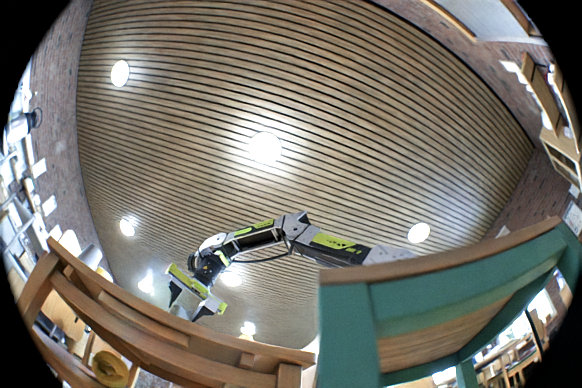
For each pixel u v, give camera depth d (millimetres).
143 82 1987
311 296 3847
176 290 447
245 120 2250
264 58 1887
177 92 2080
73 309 352
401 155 2324
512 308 160
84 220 3076
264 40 1805
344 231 2957
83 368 287
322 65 1920
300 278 3554
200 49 1821
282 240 597
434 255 139
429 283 122
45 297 222
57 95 1503
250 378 337
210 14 1604
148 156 2528
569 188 1067
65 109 1817
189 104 2188
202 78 2002
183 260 3600
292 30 1736
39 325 1216
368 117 2139
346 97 2051
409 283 127
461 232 2867
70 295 271
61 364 155
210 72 1968
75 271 311
